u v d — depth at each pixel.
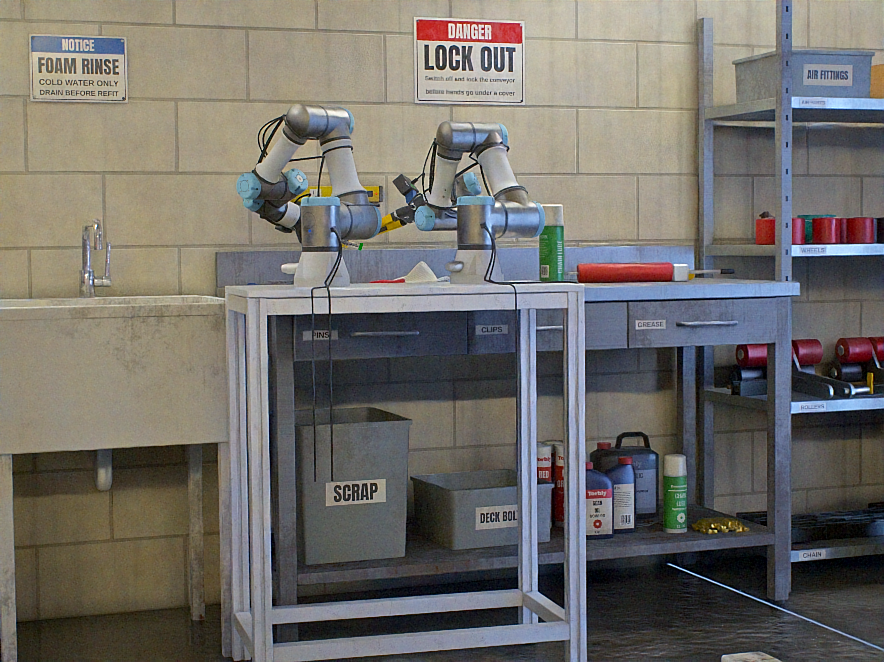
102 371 3.759
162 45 4.373
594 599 4.509
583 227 4.834
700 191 4.928
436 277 4.638
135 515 4.413
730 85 4.982
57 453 4.332
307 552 4.051
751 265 5.040
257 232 4.490
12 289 4.269
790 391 4.533
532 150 4.764
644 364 4.929
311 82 4.522
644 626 4.191
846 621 4.221
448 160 3.854
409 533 4.473
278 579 3.940
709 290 4.269
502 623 4.240
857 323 5.186
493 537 4.267
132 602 4.422
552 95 4.777
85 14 4.298
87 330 3.742
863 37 5.139
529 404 3.980
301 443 4.021
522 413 3.969
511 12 4.719
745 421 5.062
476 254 3.705
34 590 4.329
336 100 4.549
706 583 4.701
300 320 3.900
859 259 5.176
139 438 3.797
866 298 5.193
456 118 4.676
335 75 4.544
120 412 3.778
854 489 5.215
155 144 4.380
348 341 3.944
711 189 4.917
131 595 4.421
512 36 4.720
